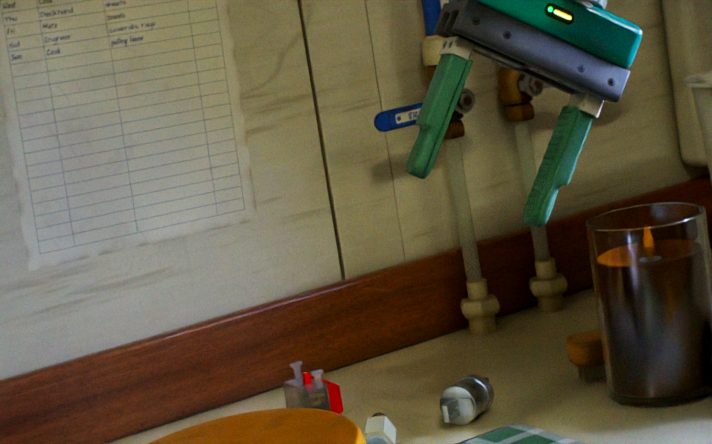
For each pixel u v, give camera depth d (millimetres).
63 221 1372
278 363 1467
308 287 1493
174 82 1413
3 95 1339
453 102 1060
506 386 1372
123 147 1394
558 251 1612
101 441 1388
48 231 1366
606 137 1650
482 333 1536
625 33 1071
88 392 1379
